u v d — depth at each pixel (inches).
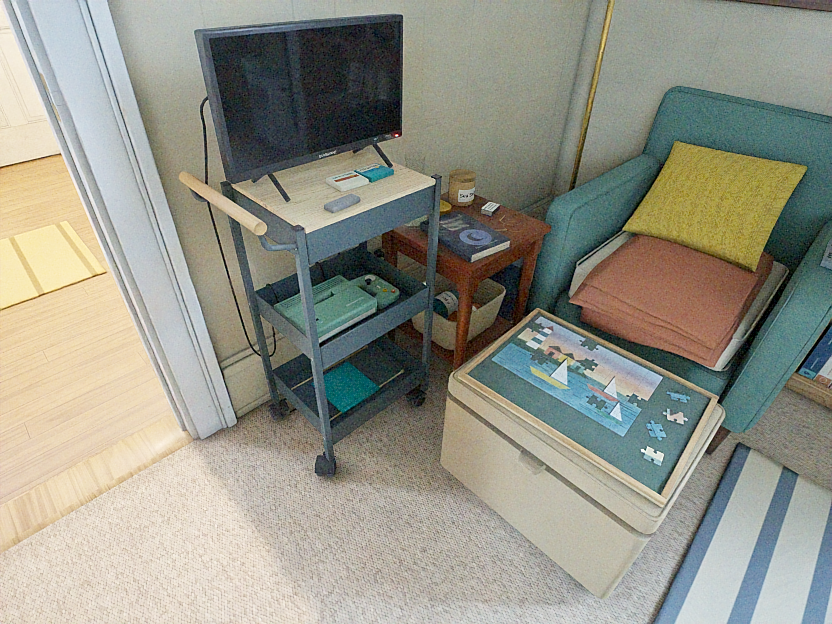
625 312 47.96
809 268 42.94
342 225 35.49
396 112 42.11
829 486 50.79
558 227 53.25
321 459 49.94
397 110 42.08
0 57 108.09
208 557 43.50
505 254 48.06
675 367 50.58
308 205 35.90
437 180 40.85
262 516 46.90
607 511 34.69
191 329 46.01
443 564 43.66
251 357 53.60
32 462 50.77
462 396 41.50
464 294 47.70
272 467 51.41
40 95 31.69
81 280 78.48
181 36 34.83
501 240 47.82
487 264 46.34
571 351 43.91
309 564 43.33
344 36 35.06
